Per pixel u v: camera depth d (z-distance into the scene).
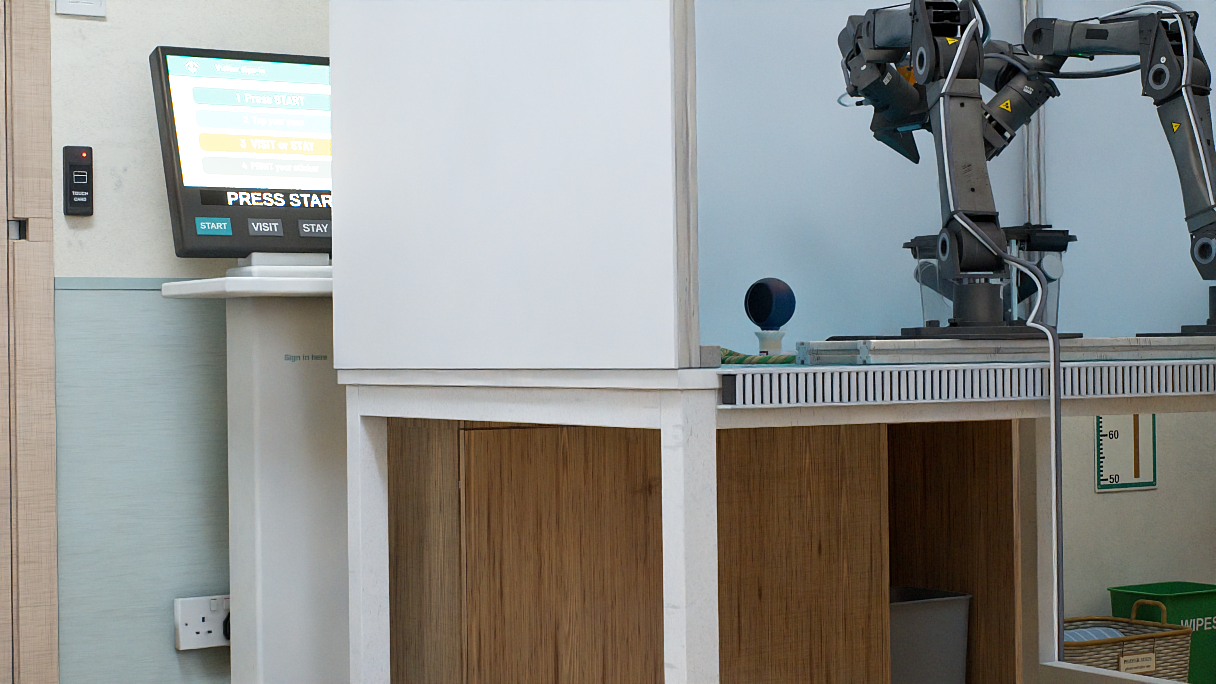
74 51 3.624
